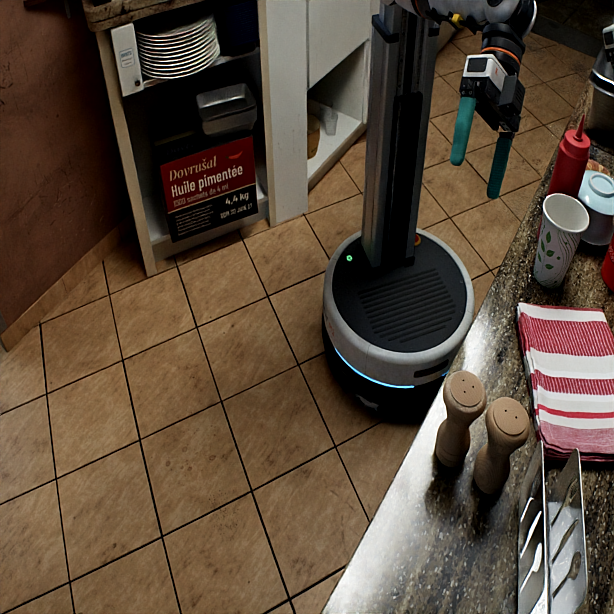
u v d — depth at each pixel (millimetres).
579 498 568
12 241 1886
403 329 1699
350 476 1714
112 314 2122
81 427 1823
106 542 1589
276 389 1909
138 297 2172
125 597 1494
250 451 1770
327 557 1564
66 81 1864
